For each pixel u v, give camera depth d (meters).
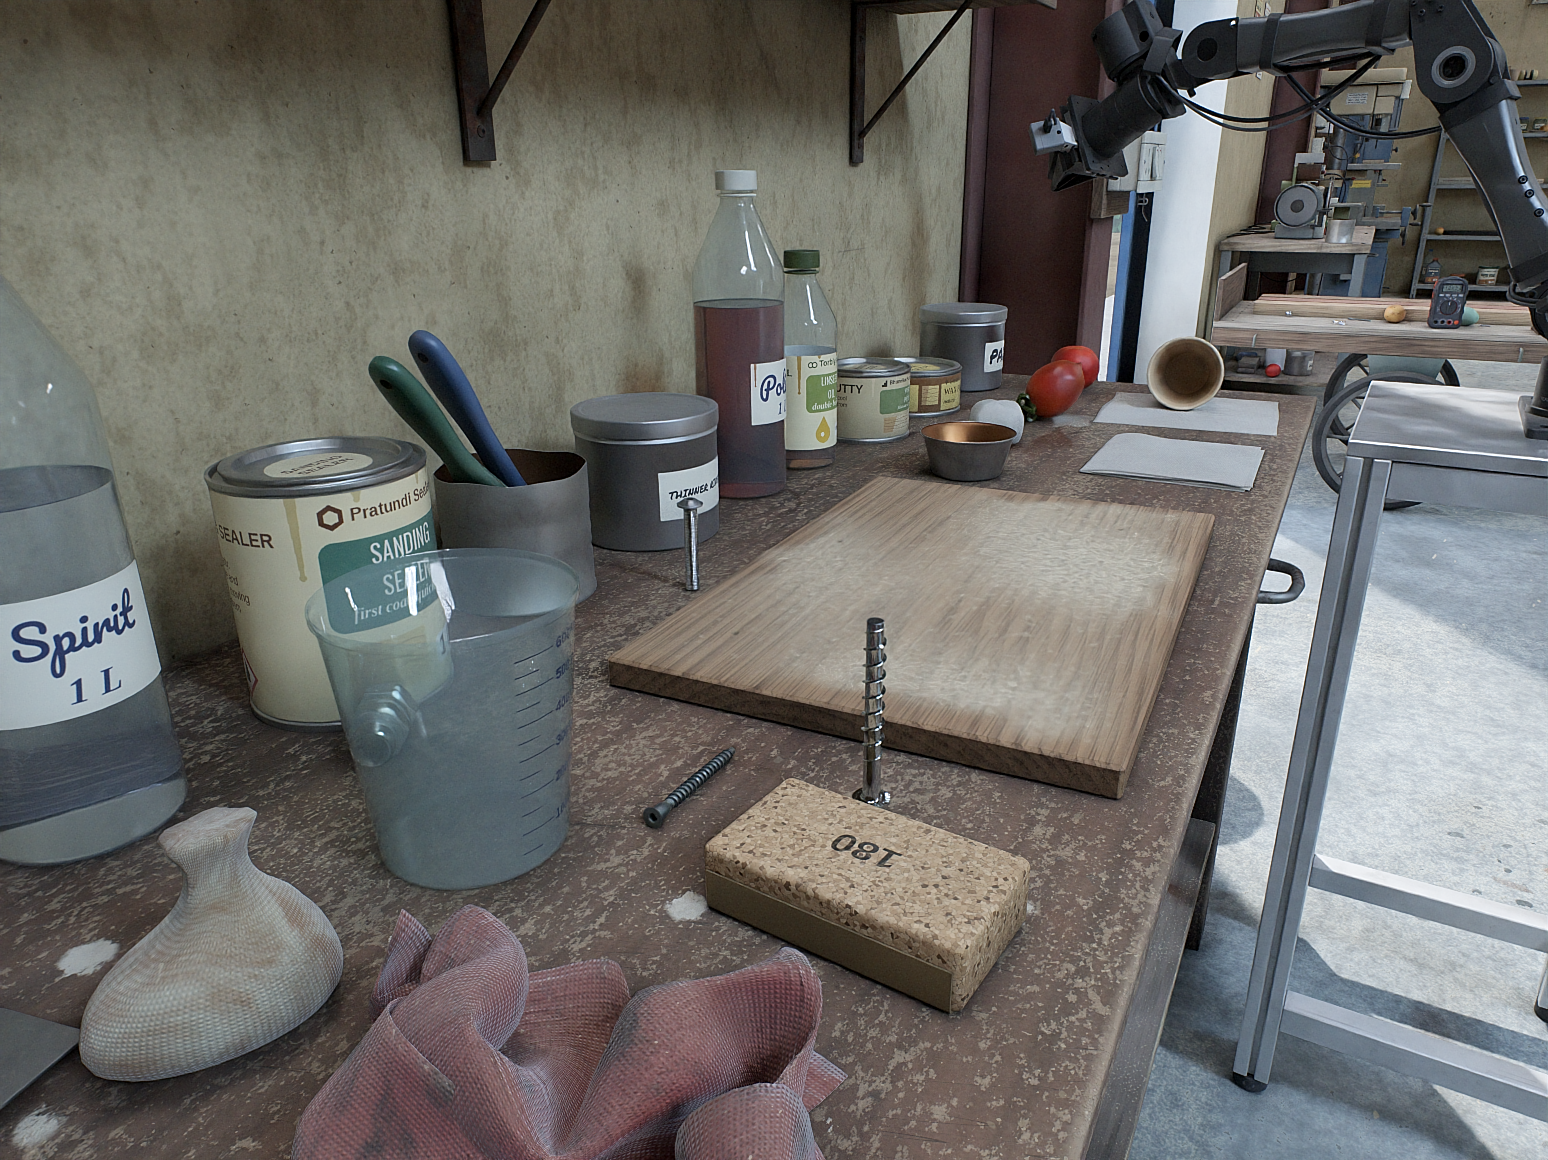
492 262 0.827
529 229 0.857
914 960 0.365
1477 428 1.083
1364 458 1.048
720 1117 0.250
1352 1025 1.240
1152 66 1.239
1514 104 1.067
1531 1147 1.246
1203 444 1.094
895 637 0.618
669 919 0.414
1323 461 3.584
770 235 1.198
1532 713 2.230
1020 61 1.685
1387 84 5.706
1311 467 4.073
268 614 0.536
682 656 0.597
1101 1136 1.006
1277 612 2.751
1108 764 0.485
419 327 0.773
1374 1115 1.291
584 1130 0.277
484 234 0.815
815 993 0.299
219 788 0.507
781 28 1.148
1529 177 1.053
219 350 0.640
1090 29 1.625
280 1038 0.359
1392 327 3.464
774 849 0.408
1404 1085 1.332
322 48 0.668
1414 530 3.357
